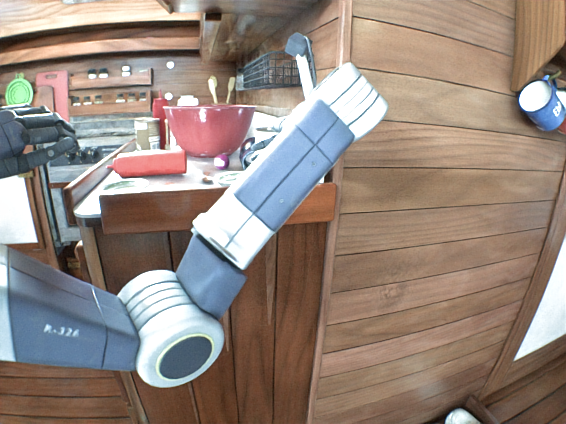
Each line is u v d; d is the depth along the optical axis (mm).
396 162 595
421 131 586
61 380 1114
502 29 553
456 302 796
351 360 759
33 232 1366
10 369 1095
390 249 665
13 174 282
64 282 223
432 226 675
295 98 765
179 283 310
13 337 164
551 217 804
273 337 668
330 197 559
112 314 244
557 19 452
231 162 875
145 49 1584
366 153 572
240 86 1314
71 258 1585
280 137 294
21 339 169
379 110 308
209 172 751
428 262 709
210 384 675
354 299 686
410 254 684
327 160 300
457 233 705
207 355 289
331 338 712
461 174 648
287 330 671
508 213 737
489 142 641
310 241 608
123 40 1532
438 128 594
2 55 1342
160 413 674
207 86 1896
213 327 282
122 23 1524
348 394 812
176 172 708
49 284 203
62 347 193
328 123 300
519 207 744
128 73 1701
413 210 645
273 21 771
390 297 715
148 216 488
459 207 679
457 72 562
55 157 307
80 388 1098
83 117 1747
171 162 689
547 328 1095
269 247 589
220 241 270
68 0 1354
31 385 1048
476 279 787
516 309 918
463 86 576
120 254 521
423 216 658
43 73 1576
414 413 967
